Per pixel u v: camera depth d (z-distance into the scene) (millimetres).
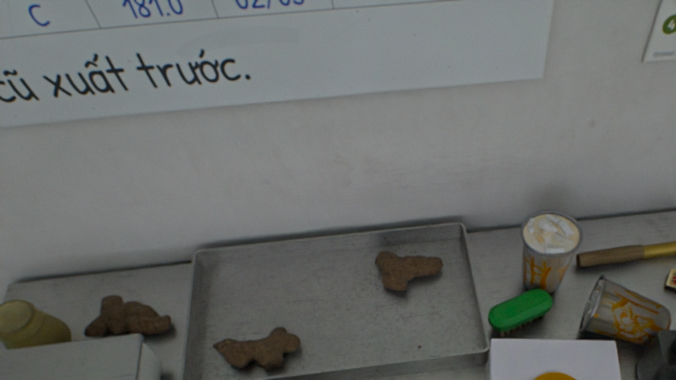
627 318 836
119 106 709
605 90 812
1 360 760
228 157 815
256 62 688
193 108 728
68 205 844
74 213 858
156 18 627
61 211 851
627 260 961
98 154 778
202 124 763
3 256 910
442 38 697
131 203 859
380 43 691
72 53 644
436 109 798
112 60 659
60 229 881
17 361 760
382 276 925
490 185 938
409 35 688
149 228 908
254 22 647
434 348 883
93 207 854
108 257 949
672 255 977
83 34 629
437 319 910
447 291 937
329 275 952
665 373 775
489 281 954
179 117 749
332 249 972
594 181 966
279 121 777
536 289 884
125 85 687
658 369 781
